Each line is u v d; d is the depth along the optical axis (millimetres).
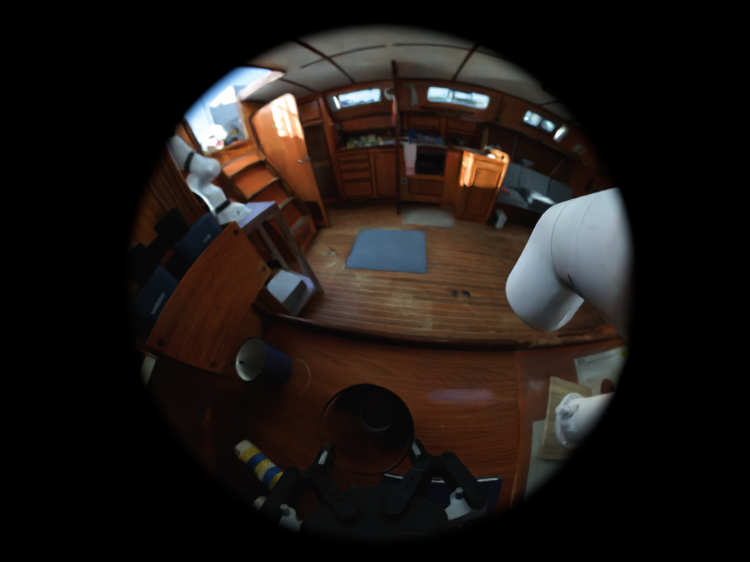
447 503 103
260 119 934
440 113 1417
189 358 104
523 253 133
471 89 923
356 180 2225
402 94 1008
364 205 2465
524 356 247
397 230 1936
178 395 102
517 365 240
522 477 101
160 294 82
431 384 250
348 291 1429
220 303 159
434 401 231
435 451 177
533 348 245
